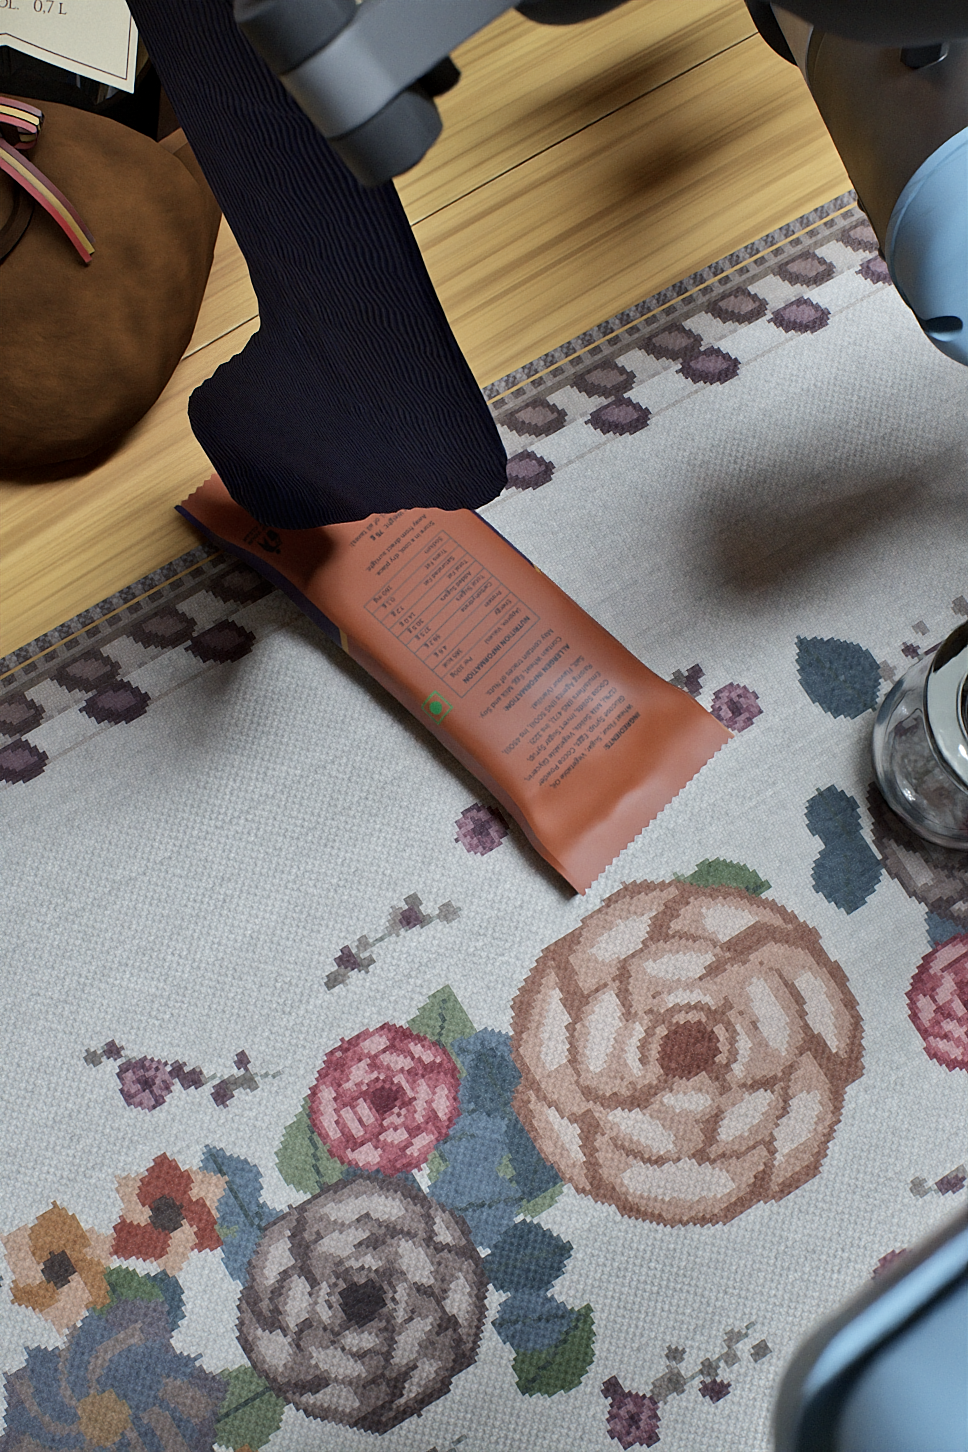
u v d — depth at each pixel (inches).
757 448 23.59
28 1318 20.32
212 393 19.89
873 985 21.73
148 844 21.88
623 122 24.95
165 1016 21.32
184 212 20.75
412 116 7.15
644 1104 21.25
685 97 25.11
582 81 25.12
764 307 24.16
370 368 15.36
